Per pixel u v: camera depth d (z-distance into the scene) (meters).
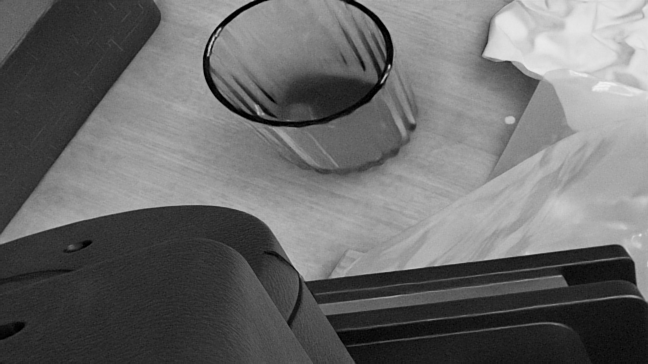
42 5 0.441
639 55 0.490
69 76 0.496
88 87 0.519
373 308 0.198
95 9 0.480
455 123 0.513
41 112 0.493
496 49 0.498
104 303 0.073
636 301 0.184
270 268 0.093
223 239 0.102
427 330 0.186
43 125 0.502
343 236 0.506
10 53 0.442
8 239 0.529
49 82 0.483
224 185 0.521
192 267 0.076
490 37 0.505
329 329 0.102
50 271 0.109
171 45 0.546
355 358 0.182
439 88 0.519
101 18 0.490
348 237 0.505
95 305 0.074
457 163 0.508
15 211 0.526
